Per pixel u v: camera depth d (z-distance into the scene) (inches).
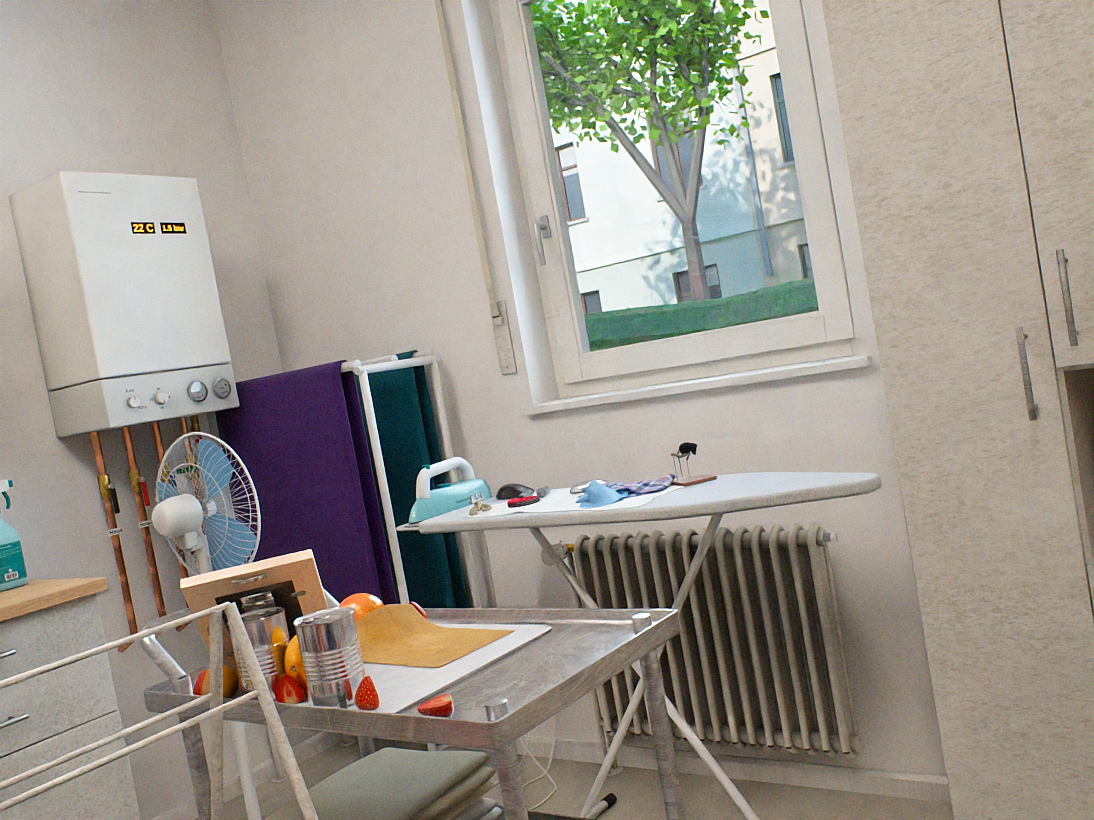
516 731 42.50
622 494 93.55
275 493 125.52
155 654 58.18
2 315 115.29
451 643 57.63
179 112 136.98
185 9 139.61
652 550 107.82
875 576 99.10
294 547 124.85
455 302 125.22
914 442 78.05
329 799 59.21
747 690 103.97
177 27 138.25
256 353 142.55
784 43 101.35
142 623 124.50
